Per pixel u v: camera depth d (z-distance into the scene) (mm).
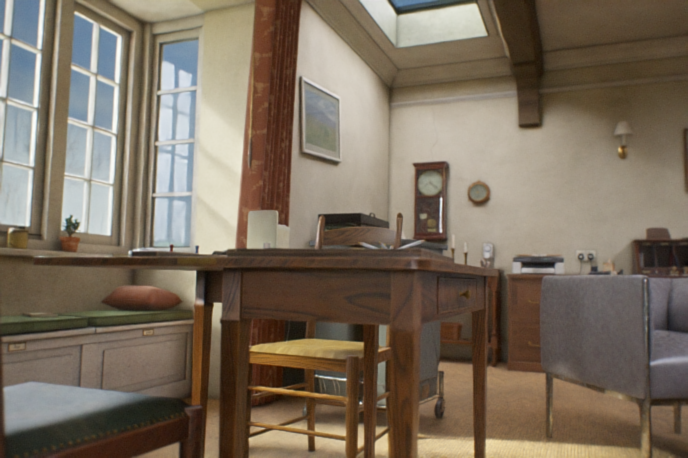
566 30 4627
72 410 948
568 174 5014
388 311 953
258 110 3098
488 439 2551
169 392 3175
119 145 3579
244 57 3415
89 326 2764
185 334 3334
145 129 3658
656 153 4772
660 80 4798
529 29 4149
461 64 5346
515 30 4169
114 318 2802
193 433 1042
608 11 4291
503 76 5297
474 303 1477
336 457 2248
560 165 5045
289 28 3315
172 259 1082
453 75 5442
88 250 3284
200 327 1591
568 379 2465
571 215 4976
